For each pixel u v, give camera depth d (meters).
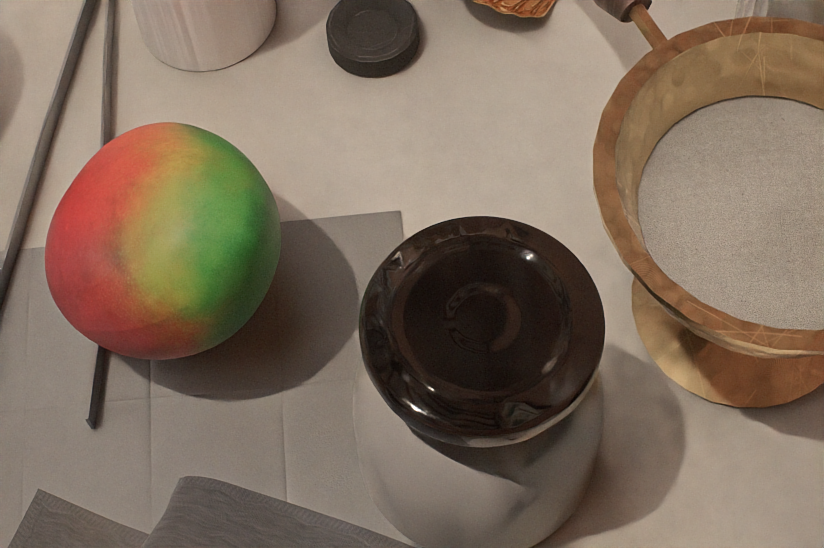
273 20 0.510
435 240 0.358
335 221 0.471
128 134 0.423
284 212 0.475
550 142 0.482
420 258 0.355
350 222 0.471
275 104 0.496
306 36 0.509
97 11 0.521
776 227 0.392
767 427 0.429
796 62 0.406
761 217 0.393
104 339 0.407
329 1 0.516
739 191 0.398
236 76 0.502
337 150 0.485
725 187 0.399
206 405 0.443
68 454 0.437
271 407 0.441
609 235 0.373
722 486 0.421
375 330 0.347
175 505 0.419
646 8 0.422
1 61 0.513
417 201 0.474
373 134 0.487
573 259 0.355
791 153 0.403
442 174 0.478
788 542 0.412
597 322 0.347
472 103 0.491
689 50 0.399
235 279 0.389
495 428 0.335
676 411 0.434
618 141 0.388
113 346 0.409
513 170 0.477
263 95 0.498
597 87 0.491
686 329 0.435
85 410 0.444
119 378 0.449
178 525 0.413
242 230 0.386
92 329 0.406
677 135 0.410
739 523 0.415
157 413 0.442
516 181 0.475
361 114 0.491
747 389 0.429
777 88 0.413
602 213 0.375
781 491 0.419
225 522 0.419
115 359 0.452
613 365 0.442
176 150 0.402
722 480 0.422
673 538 0.415
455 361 0.342
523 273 0.353
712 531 0.415
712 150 0.405
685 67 0.404
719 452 0.426
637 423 0.433
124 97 0.501
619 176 0.390
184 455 0.435
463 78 0.496
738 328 0.357
